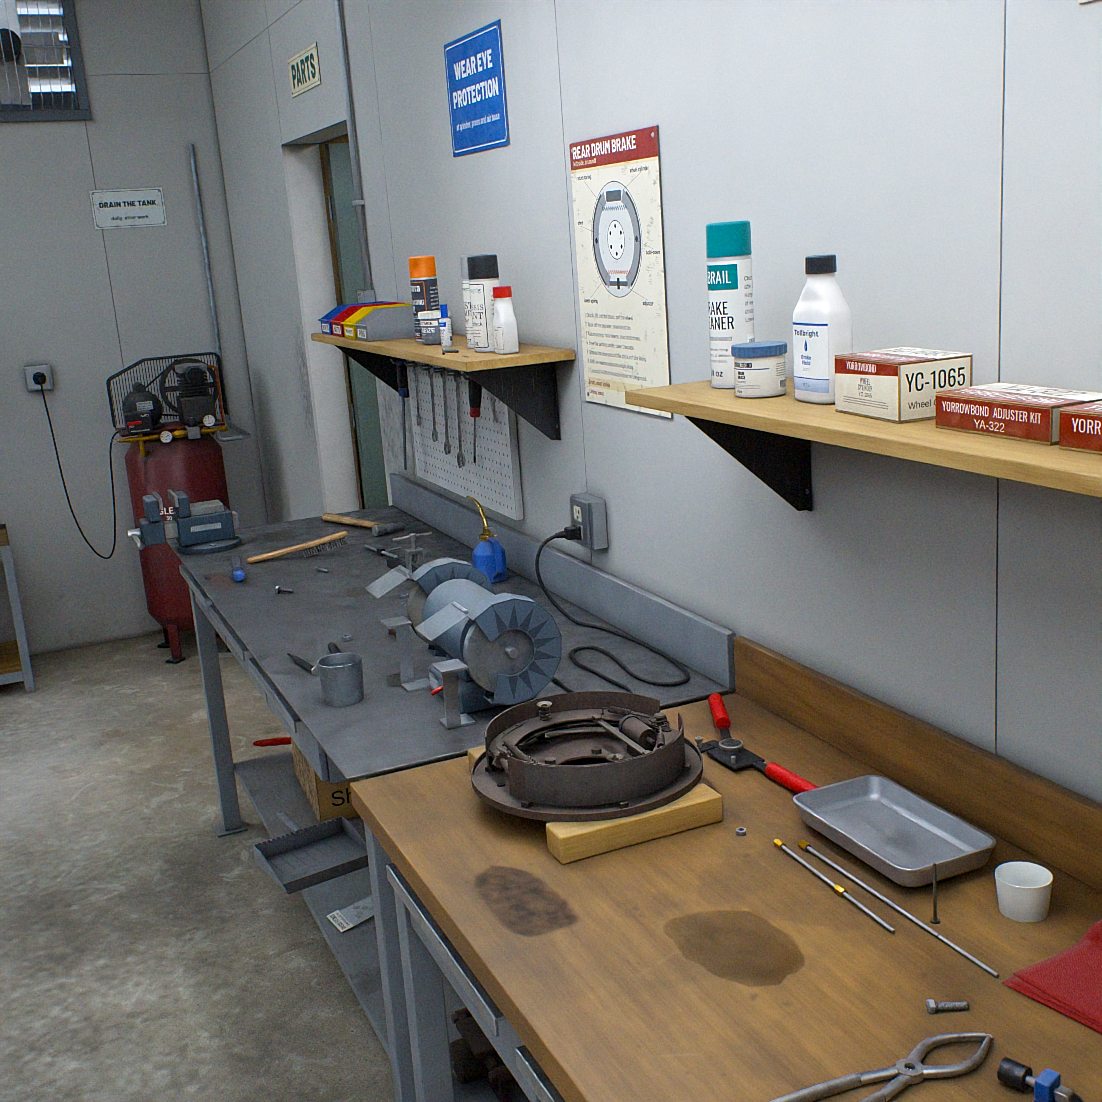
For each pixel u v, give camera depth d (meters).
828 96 1.805
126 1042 2.949
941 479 1.715
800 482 1.994
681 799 1.768
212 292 5.869
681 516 2.391
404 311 3.329
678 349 2.302
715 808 1.771
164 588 5.568
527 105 2.724
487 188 2.999
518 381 2.787
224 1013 3.028
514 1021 1.409
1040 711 1.617
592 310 2.585
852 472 1.891
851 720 1.945
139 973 3.225
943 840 1.659
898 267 1.727
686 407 1.812
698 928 1.517
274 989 3.109
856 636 1.947
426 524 3.752
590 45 2.424
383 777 2.008
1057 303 1.487
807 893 1.578
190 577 3.560
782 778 1.862
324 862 3.275
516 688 2.172
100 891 3.656
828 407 1.665
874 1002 1.356
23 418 5.693
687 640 2.387
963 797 1.735
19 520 5.765
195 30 5.676
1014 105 1.500
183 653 5.768
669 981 1.418
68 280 5.661
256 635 2.795
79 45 5.498
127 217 5.704
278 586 3.111
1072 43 1.412
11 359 5.630
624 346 2.482
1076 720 1.564
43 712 5.146
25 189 5.529
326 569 3.317
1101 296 1.428
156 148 5.702
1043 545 1.566
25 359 5.652
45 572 5.850
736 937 1.493
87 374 5.763
